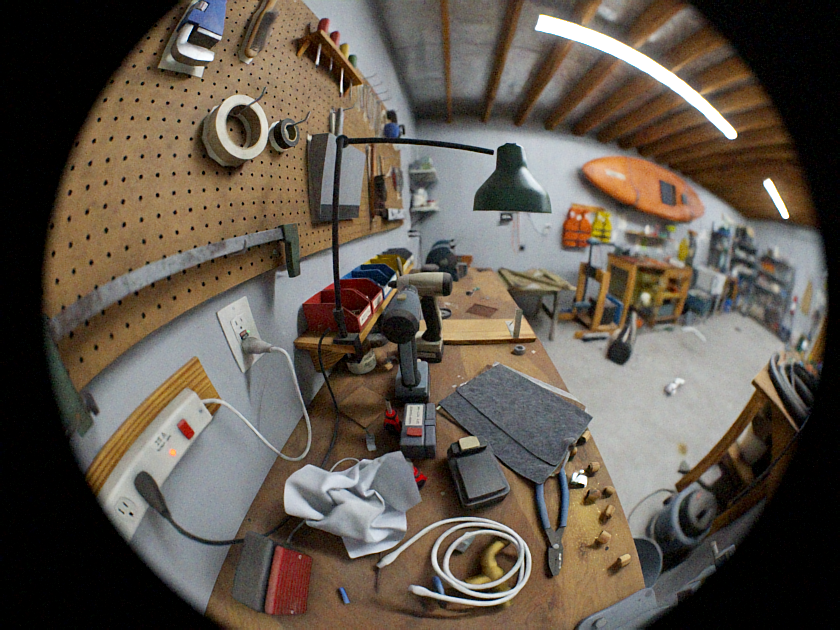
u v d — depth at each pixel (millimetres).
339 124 456
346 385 528
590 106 1389
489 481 252
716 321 1848
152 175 80
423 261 2654
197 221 169
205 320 209
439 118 2102
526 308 2787
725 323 1701
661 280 1781
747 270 1528
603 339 2073
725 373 930
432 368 594
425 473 310
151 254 105
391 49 875
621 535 119
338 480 214
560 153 2016
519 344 675
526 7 437
